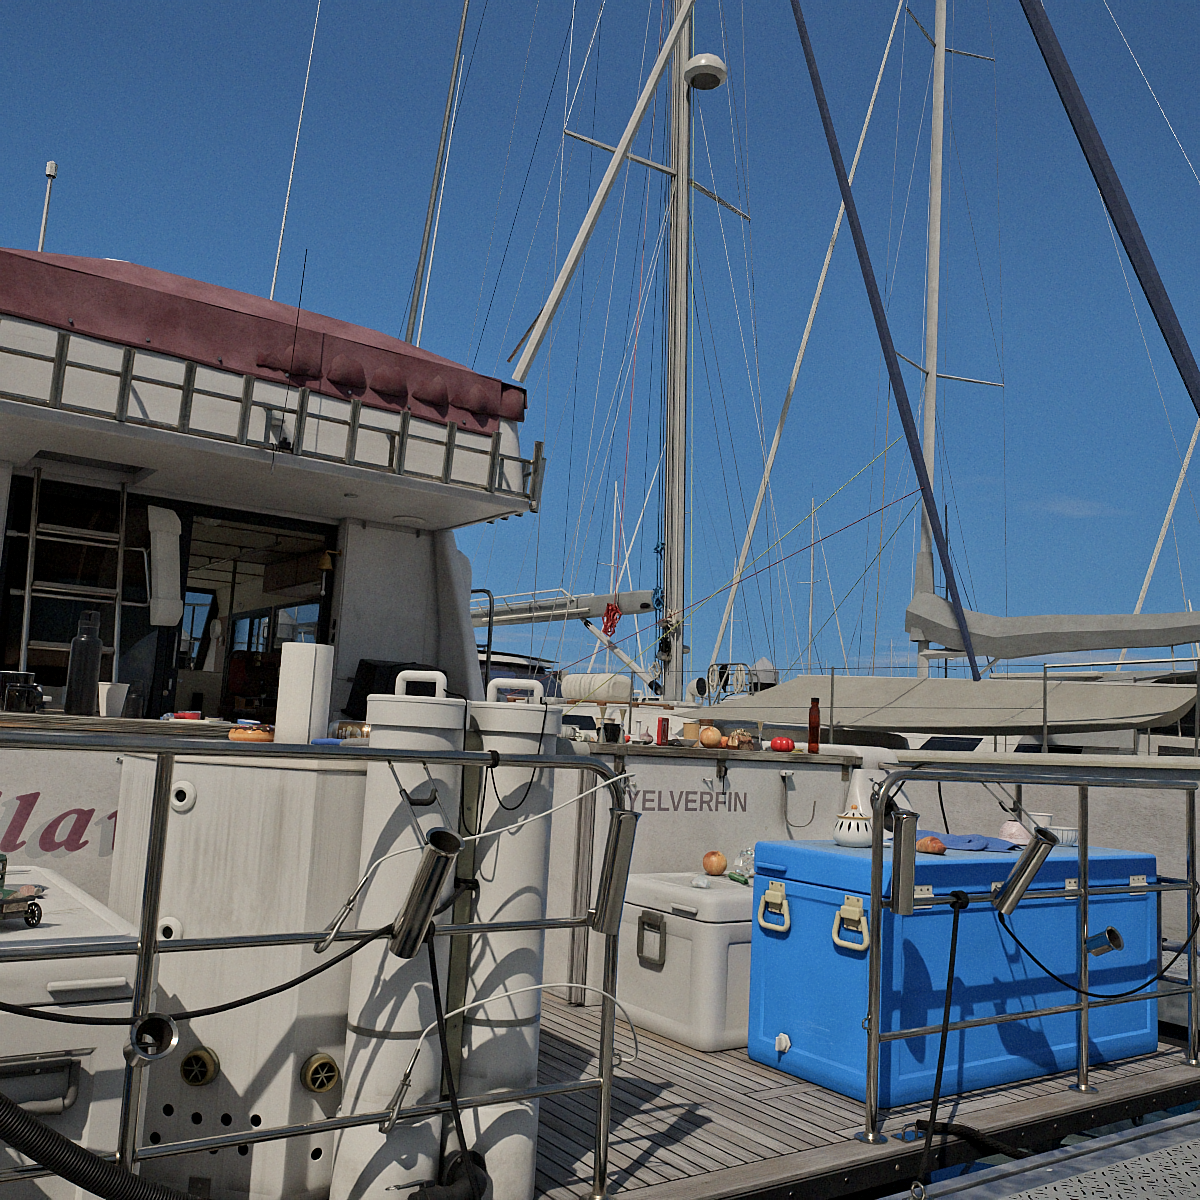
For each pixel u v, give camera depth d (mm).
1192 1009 3253
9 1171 1520
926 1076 2759
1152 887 3172
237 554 7974
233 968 2026
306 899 2020
